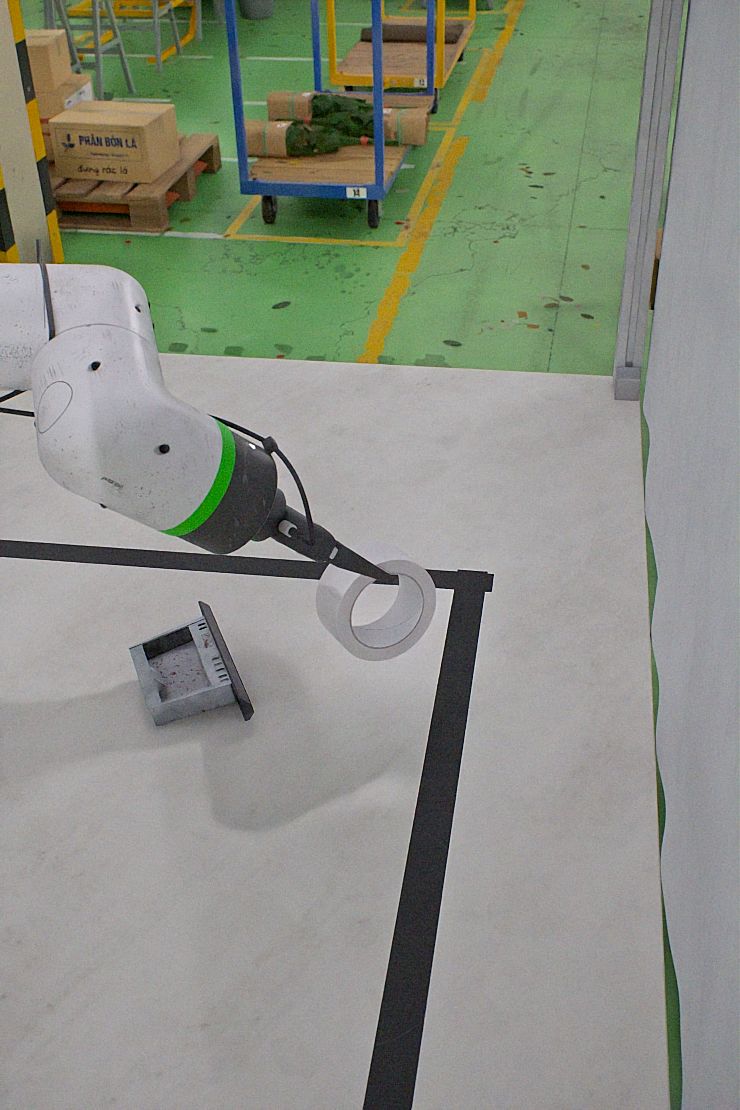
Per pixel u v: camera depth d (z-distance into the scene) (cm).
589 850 111.7
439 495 161.8
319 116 505.7
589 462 167.8
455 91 619.7
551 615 140.3
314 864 111.1
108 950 103.9
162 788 119.3
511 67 657.0
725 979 72.9
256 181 446.1
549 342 378.4
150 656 134.8
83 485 91.5
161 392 94.3
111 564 150.4
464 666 133.2
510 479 164.6
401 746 123.4
